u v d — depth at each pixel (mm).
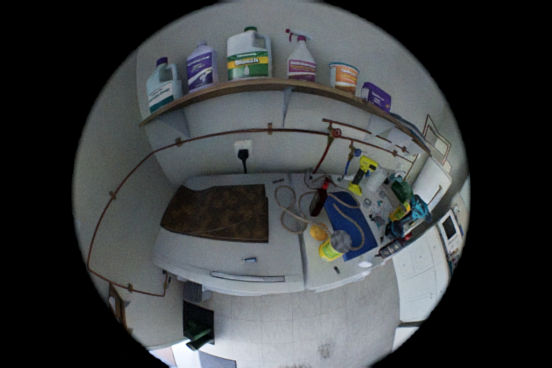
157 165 626
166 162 650
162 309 294
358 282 821
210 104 431
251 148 596
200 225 403
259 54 165
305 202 511
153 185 598
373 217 407
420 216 175
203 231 389
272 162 727
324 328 509
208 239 379
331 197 497
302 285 274
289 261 334
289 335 504
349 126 475
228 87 222
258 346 396
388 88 231
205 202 477
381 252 286
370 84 192
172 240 351
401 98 225
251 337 483
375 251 312
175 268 273
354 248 314
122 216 280
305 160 715
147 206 529
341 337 349
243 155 588
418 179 586
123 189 301
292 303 783
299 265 323
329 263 317
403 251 679
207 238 380
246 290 264
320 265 316
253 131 528
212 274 290
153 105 205
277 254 352
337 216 429
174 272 260
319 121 522
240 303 774
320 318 614
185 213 423
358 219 409
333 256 280
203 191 539
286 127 560
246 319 645
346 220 412
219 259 330
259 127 558
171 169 705
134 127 293
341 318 552
